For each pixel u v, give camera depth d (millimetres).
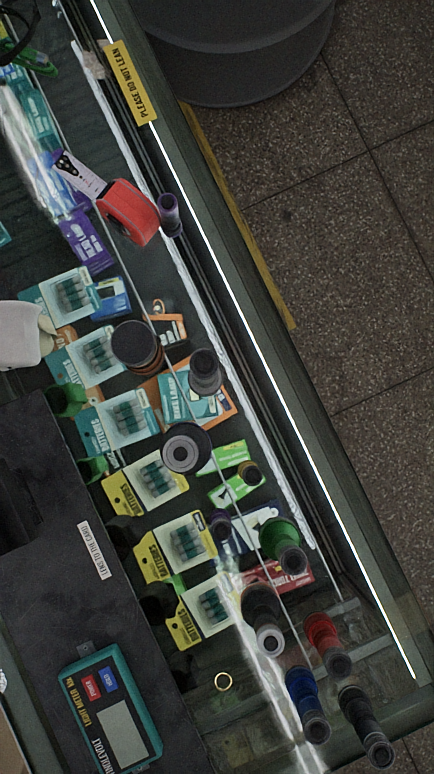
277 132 1779
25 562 765
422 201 1767
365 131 1778
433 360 1744
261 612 692
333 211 1767
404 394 1739
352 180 1771
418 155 1774
